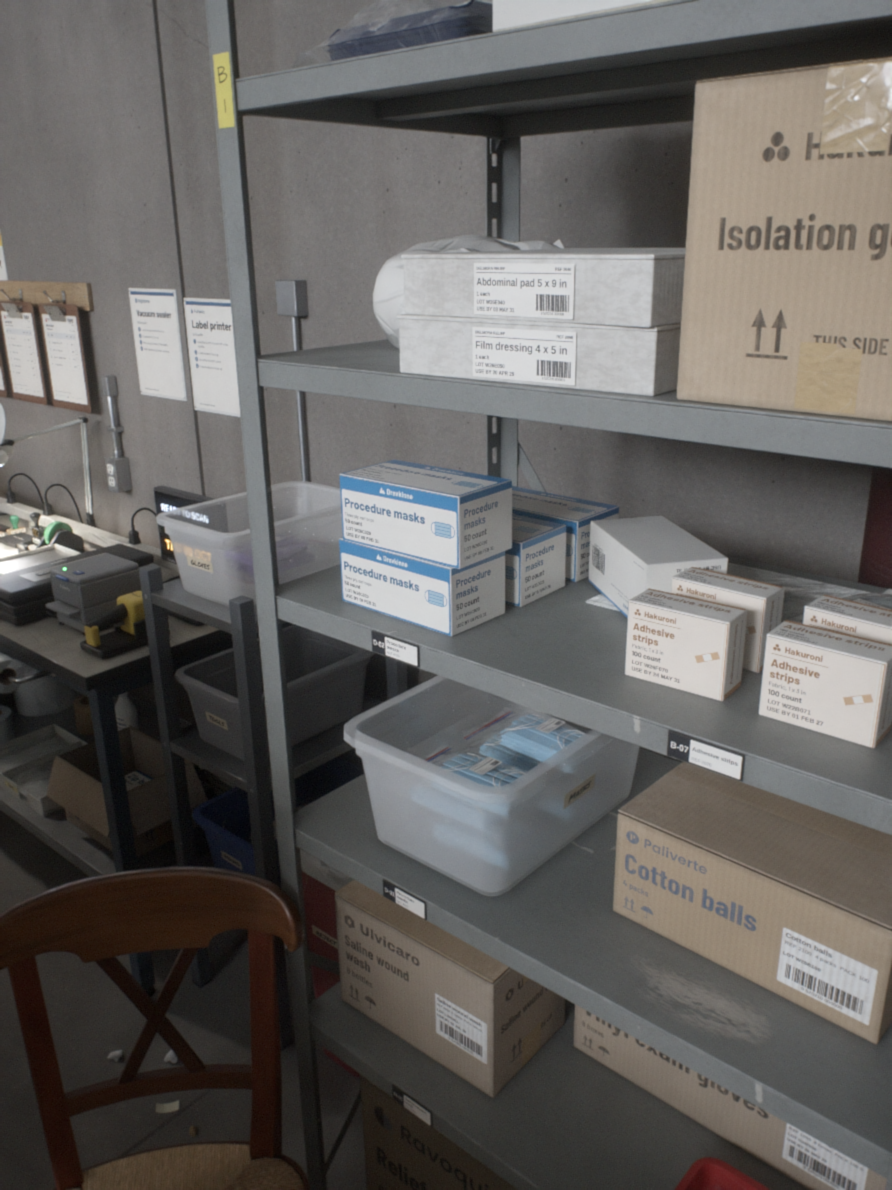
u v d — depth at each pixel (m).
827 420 0.762
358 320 2.210
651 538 1.217
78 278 2.924
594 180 1.737
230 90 1.093
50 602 2.422
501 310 0.948
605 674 1.051
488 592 1.191
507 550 1.232
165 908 1.454
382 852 1.361
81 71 2.642
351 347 1.301
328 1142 2.046
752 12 0.717
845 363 0.751
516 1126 1.356
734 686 1.003
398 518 1.164
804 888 1.036
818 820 1.154
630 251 0.962
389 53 0.942
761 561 1.723
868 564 1.470
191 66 2.349
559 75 1.088
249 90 1.080
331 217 2.179
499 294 0.945
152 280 2.682
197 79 2.347
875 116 0.692
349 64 0.978
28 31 2.755
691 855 1.125
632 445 1.831
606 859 1.337
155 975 2.521
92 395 3.049
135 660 2.179
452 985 1.389
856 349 0.743
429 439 2.165
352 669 2.265
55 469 3.336
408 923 1.446
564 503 1.387
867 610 0.981
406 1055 1.478
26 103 2.859
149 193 2.588
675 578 1.085
